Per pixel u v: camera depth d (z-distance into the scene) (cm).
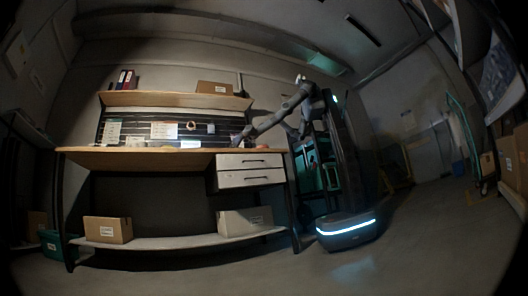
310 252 115.8
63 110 111.5
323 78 349.3
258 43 235.2
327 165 172.7
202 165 147.3
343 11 193.6
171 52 205.3
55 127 101.7
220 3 175.6
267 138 224.6
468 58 37.1
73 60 126.5
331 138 147.6
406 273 41.4
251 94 239.1
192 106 188.3
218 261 122.3
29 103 54.5
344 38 251.8
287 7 193.4
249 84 244.4
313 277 73.4
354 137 328.9
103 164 103.9
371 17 194.9
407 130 292.5
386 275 48.7
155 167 133.2
